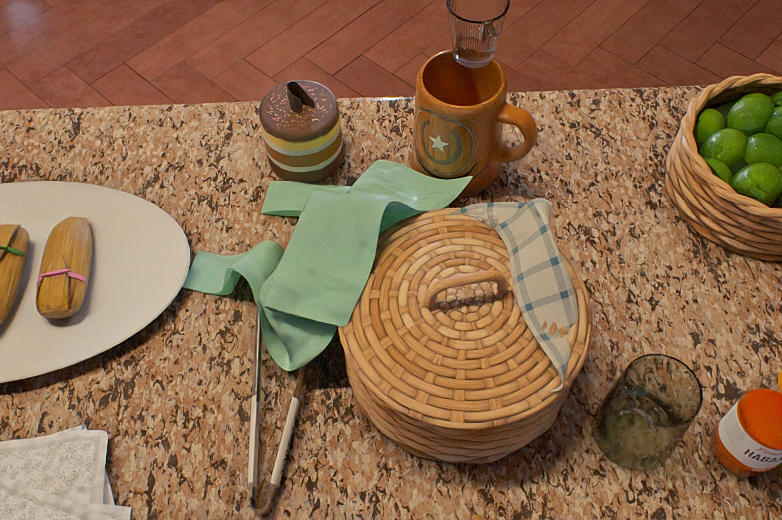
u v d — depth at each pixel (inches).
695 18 93.58
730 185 29.90
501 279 24.52
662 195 32.91
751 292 30.21
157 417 27.68
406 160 34.18
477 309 24.93
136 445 27.11
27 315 29.81
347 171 33.87
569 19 93.79
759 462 24.72
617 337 29.20
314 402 27.91
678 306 29.90
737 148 30.27
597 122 35.28
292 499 26.00
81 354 28.37
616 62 89.55
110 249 31.47
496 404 23.64
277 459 25.87
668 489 26.01
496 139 31.22
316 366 28.70
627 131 34.95
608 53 90.40
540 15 94.27
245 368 28.70
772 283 30.42
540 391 23.92
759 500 25.77
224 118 35.73
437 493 26.04
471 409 23.59
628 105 35.84
